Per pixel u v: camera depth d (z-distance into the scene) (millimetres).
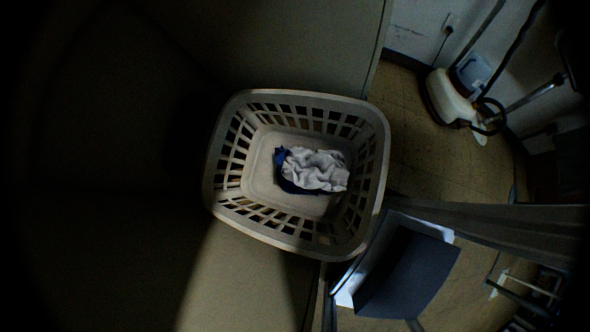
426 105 521
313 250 303
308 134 595
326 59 297
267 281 234
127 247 88
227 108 440
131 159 236
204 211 466
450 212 114
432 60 404
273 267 298
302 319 138
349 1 121
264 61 357
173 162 410
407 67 570
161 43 199
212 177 437
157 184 362
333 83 388
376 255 346
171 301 72
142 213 206
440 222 124
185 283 124
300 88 469
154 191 347
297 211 558
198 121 374
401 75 581
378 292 234
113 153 162
